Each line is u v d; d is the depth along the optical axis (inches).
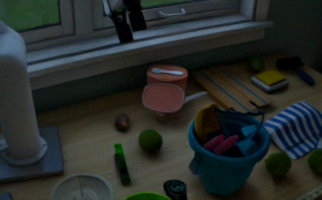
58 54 43.86
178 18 52.89
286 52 64.07
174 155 40.47
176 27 51.56
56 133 41.80
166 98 45.28
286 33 61.55
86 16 45.76
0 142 37.91
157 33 49.61
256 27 55.05
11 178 35.70
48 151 39.19
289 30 61.56
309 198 35.26
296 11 60.06
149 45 47.49
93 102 48.44
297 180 37.44
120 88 50.63
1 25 34.52
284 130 42.12
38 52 44.25
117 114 46.42
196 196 35.57
